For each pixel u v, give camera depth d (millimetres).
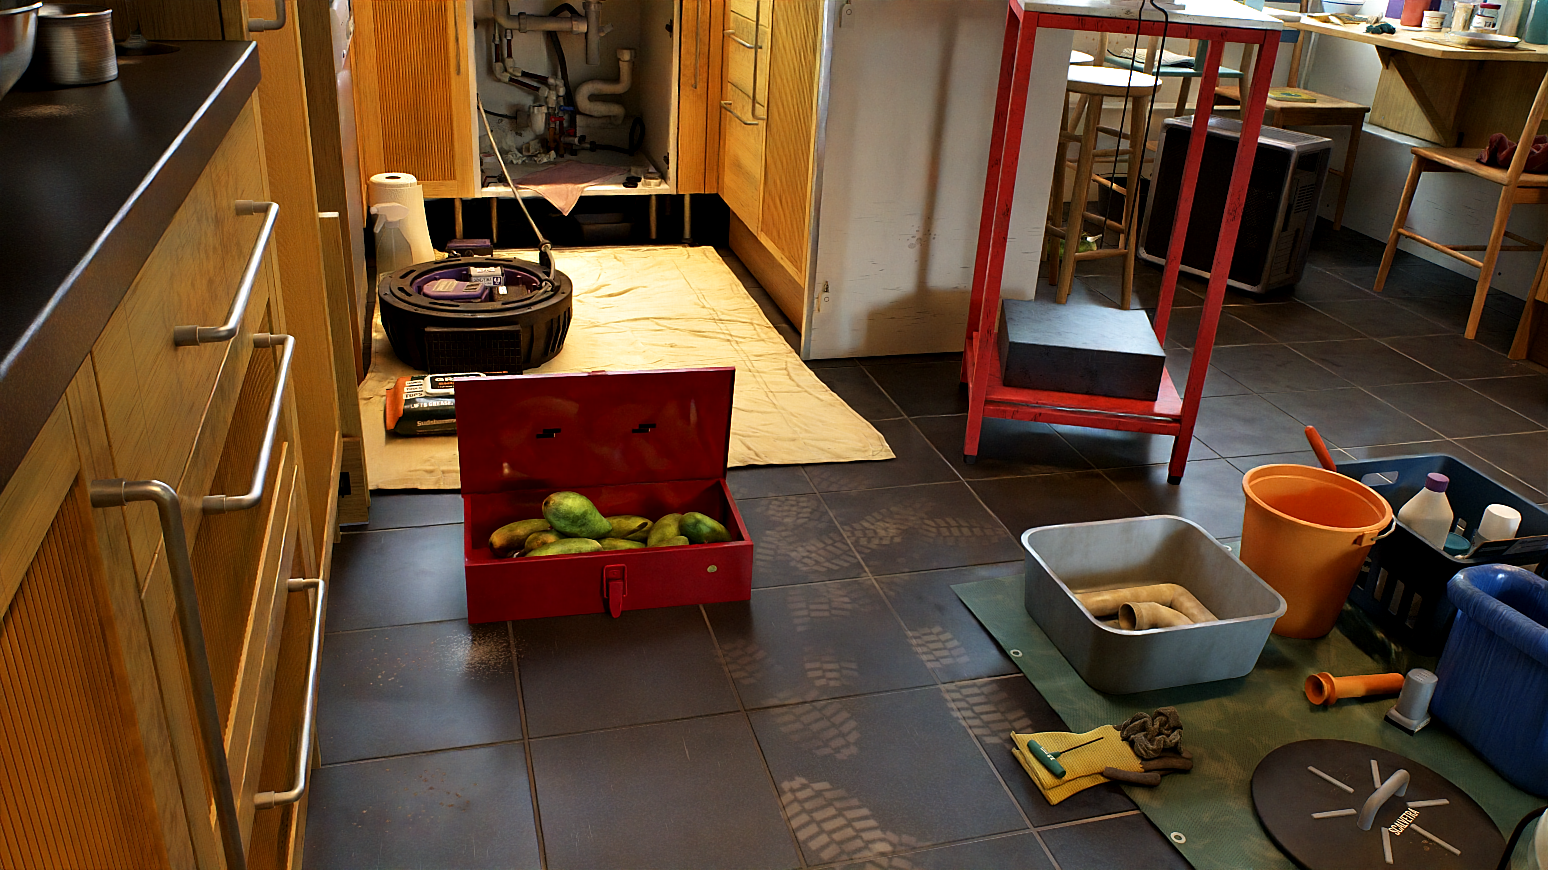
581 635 1843
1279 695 1798
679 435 2057
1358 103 4505
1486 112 3929
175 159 745
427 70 3287
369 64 3237
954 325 2998
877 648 1856
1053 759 1592
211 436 868
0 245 550
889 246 2856
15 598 470
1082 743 1648
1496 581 1718
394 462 2311
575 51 3920
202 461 829
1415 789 1574
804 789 1561
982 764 1624
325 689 1689
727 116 3470
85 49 899
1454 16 3757
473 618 1849
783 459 2418
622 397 1987
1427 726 1747
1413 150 3547
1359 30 3707
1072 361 2415
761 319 3149
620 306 3167
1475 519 2118
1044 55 2756
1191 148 2520
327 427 1787
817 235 2790
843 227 2803
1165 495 2381
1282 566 1889
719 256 3640
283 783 1114
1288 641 1930
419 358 2691
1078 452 2544
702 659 1805
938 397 2768
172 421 744
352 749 1580
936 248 2892
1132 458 2528
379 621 1846
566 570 1852
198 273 858
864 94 2679
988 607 1974
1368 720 1753
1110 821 1536
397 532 2089
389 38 3227
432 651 1784
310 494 1506
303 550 1359
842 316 2902
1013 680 1800
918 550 2133
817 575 2039
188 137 790
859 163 2746
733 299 3282
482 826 1468
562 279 2882
